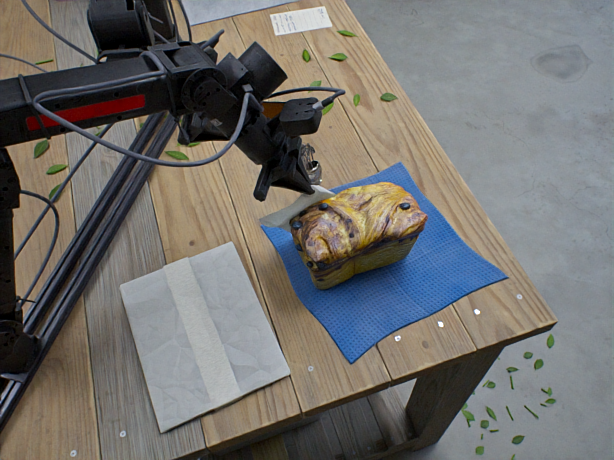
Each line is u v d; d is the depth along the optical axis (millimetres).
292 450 1594
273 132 712
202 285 883
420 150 1049
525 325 834
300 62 1215
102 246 927
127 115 593
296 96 1151
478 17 2752
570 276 1888
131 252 939
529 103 2385
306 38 1263
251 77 664
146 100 593
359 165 1033
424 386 1238
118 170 1023
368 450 1417
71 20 1337
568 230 1997
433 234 935
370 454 1411
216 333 832
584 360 1716
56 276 893
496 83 2467
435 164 1027
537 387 1673
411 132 1078
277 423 772
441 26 2723
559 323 1790
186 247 941
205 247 939
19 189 561
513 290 869
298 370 807
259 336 828
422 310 852
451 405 1230
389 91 1149
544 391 1662
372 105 1126
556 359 1721
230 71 661
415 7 2822
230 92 650
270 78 670
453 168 1020
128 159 1037
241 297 867
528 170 2168
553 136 2267
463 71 2523
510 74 2498
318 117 684
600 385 1670
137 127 1115
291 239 940
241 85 667
